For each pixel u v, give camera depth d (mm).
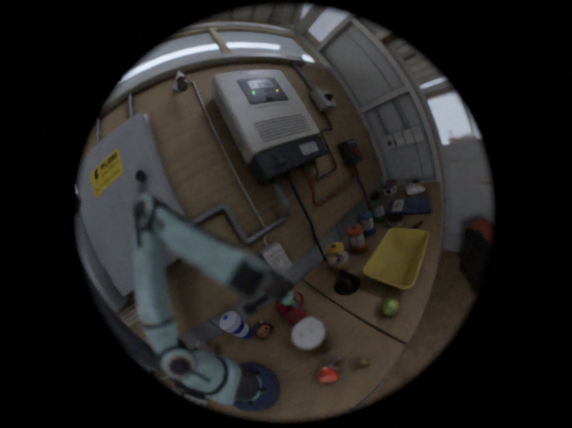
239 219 468
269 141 382
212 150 414
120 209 196
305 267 689
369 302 325
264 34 505
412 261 335
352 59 585
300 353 265
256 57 418
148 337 82
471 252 358
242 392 117
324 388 137
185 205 380
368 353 181
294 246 574
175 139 345
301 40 657
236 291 146
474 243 319
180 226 162
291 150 427
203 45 331
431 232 368
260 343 341
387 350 159
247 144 360
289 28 575
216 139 417
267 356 283
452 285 460
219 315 478
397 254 414
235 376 137
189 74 314
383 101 658
